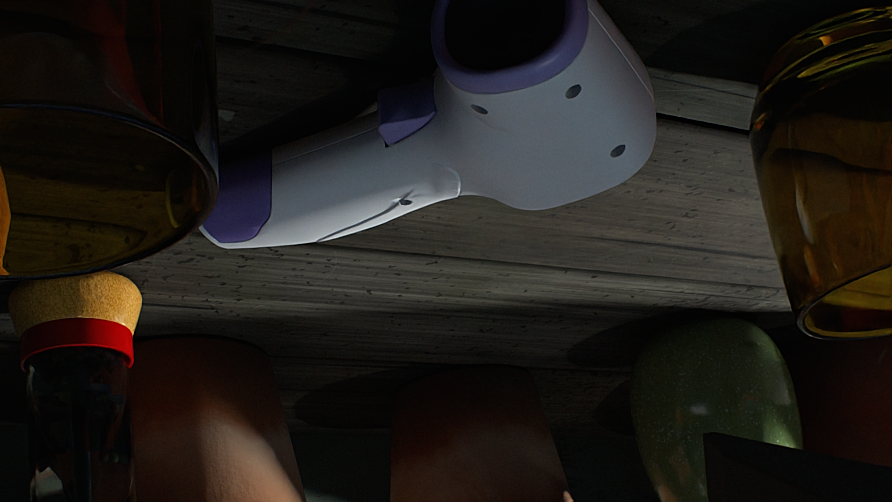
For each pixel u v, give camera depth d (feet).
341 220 1.339
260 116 1.310
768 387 2.018
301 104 1.300
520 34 1.123
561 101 1.086
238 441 1.802
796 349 2.309
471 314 1.944
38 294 1.566
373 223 1.354
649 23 1.245
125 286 1.610
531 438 2.138
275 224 1.350
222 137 1.339
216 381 1.834
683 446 2.007
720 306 2.074
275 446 1.856
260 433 1.840
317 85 1.270
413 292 1.828
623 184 1.584
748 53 1.324
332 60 1.246
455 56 1.079
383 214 1.328
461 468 2.081
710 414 1.995
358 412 2.344
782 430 2.005
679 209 1.680
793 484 0.430
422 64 1.262
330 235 1.378
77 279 1.569
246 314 1.819
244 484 1.770
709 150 1.527
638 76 1.173
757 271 1.942
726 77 1.366
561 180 1.207
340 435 2.484
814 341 2.295
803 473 0.443
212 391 1.822
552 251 1.754
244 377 1.871
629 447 2.829
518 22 1.115
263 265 1.667
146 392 1.802
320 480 2.424
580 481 2.725
